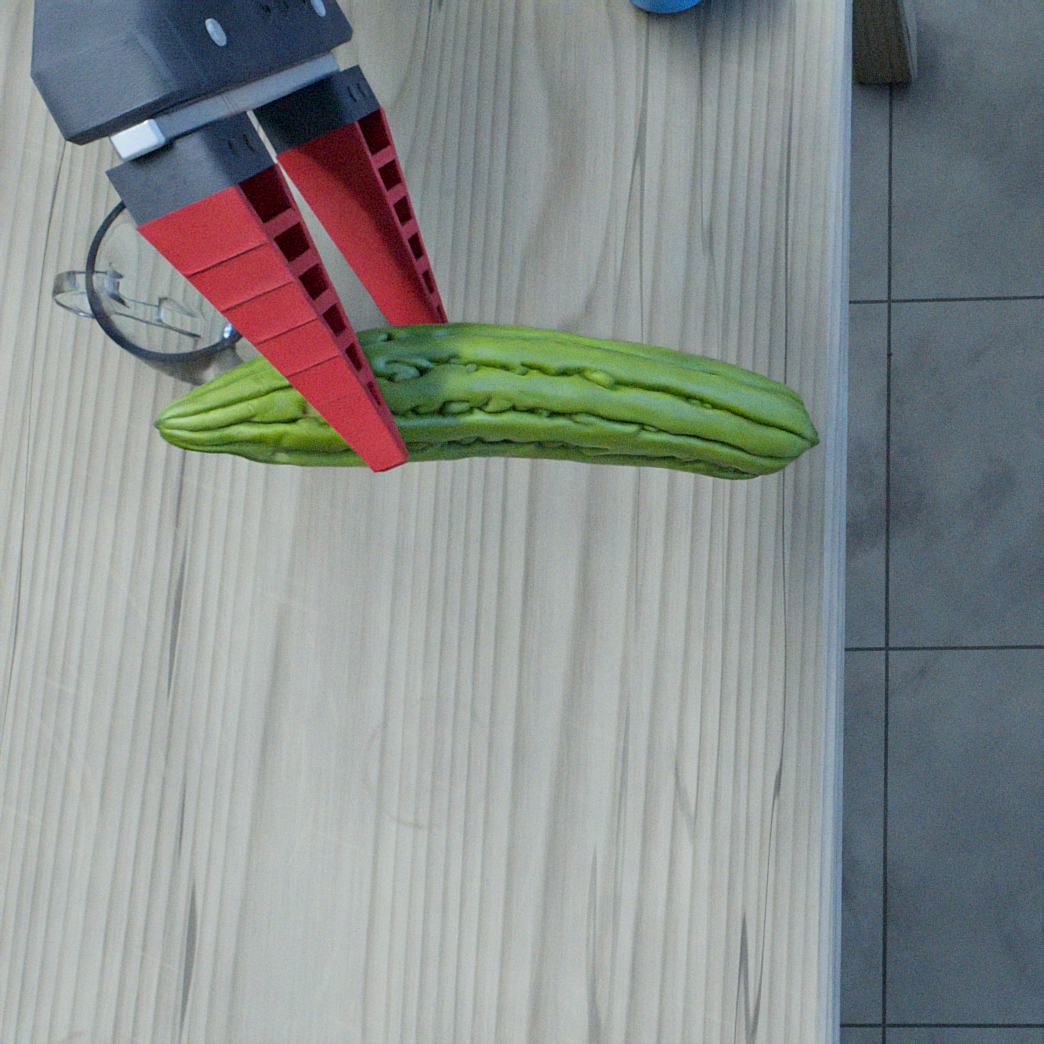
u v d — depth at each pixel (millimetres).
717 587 714
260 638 724
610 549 720
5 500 743
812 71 755
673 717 705
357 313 748
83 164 771
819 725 700
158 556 734
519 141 758
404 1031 689
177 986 698
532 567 721
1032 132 1583
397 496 731
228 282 358
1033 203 1570
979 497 1521
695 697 706
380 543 728
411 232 450
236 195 344
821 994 682
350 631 722
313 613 724
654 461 478
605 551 720
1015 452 1527
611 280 743
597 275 744
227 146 347
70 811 715
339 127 429
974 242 1566
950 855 1464
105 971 702
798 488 720
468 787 706
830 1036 682
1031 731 1479
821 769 697
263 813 709
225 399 387
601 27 766
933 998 1443
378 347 406
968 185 1577
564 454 453
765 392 490
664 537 720
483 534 726
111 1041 696
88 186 769
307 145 430
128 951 702
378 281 446
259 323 366
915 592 1509
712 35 762
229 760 715
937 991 1444
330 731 714
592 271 744
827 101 752
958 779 1476
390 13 775
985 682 1490
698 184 749
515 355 428
